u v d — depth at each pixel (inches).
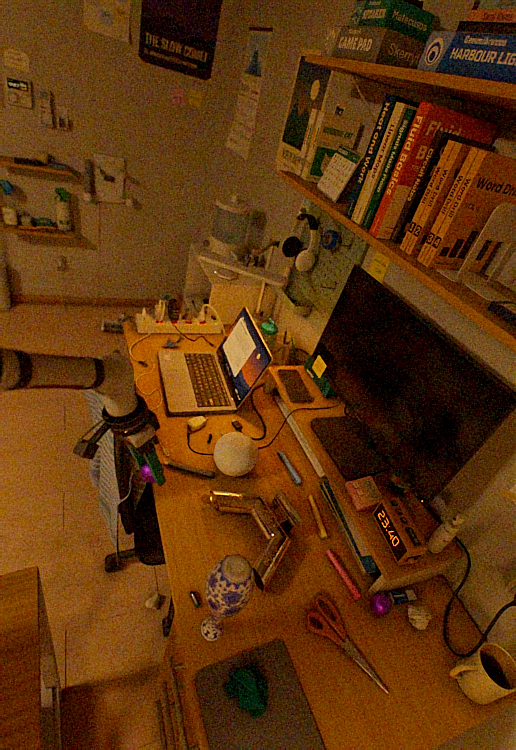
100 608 55.02
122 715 46.89
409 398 35.22
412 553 32.58
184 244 112.52
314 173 48.57
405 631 33.69
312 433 44.32
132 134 91.81
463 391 30.71
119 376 22.50
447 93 31.90
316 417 46.66
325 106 54.42
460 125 30.83
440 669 31.97
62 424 78.34
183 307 82.58
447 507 38.47
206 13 82.78
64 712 45.94
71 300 111.28
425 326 33.79
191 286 80.14
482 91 25.05
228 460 40.19
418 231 32.04
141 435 25.01
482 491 35.01
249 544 36.62
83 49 79.94
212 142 98.50
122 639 52.79
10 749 22.36
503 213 27.13
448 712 29.74
